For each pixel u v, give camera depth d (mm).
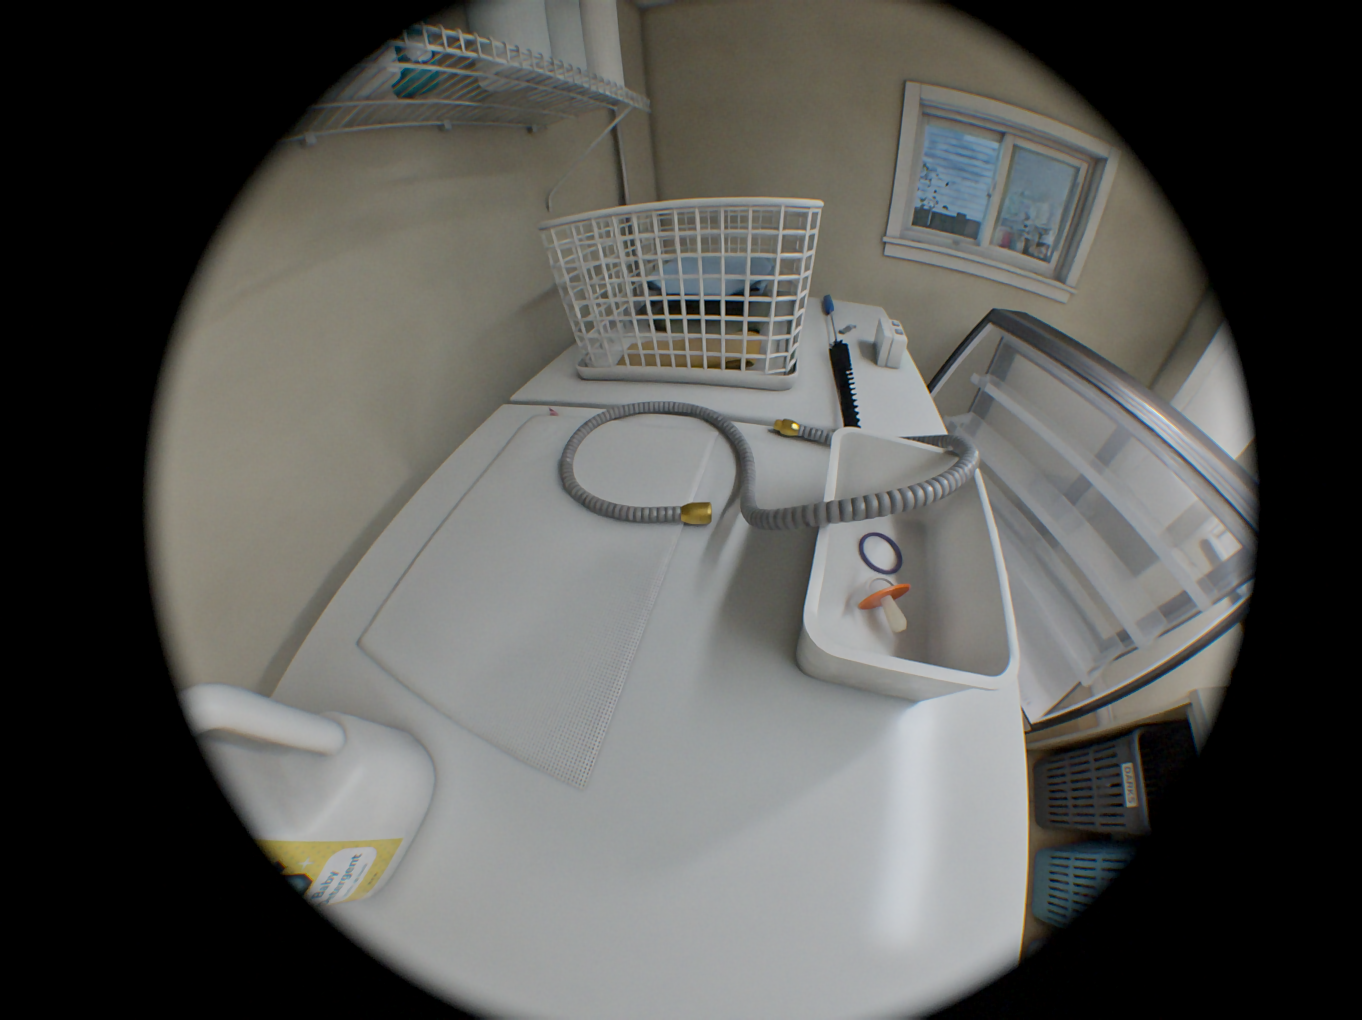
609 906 135
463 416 622
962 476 196
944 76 549
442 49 133
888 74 614
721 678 240
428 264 442
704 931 124
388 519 486
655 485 376
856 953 104
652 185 1109
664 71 767
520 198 577
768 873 148
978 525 221
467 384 613
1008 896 103
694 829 170
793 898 135
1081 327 964
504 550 326
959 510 257
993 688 137
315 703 203
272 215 180
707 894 141
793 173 994
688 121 914
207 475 193
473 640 261
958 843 139
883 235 1072
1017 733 178
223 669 201
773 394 499
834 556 301
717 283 628
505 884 137
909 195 948
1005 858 122
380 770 136
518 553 322
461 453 454
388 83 164
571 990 92
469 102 292
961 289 1107
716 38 646
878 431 430
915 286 1176
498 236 566
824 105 767
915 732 197
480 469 424
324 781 105
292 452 306
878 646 241
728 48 670
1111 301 817
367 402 412
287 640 303
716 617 274
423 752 186
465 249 504
